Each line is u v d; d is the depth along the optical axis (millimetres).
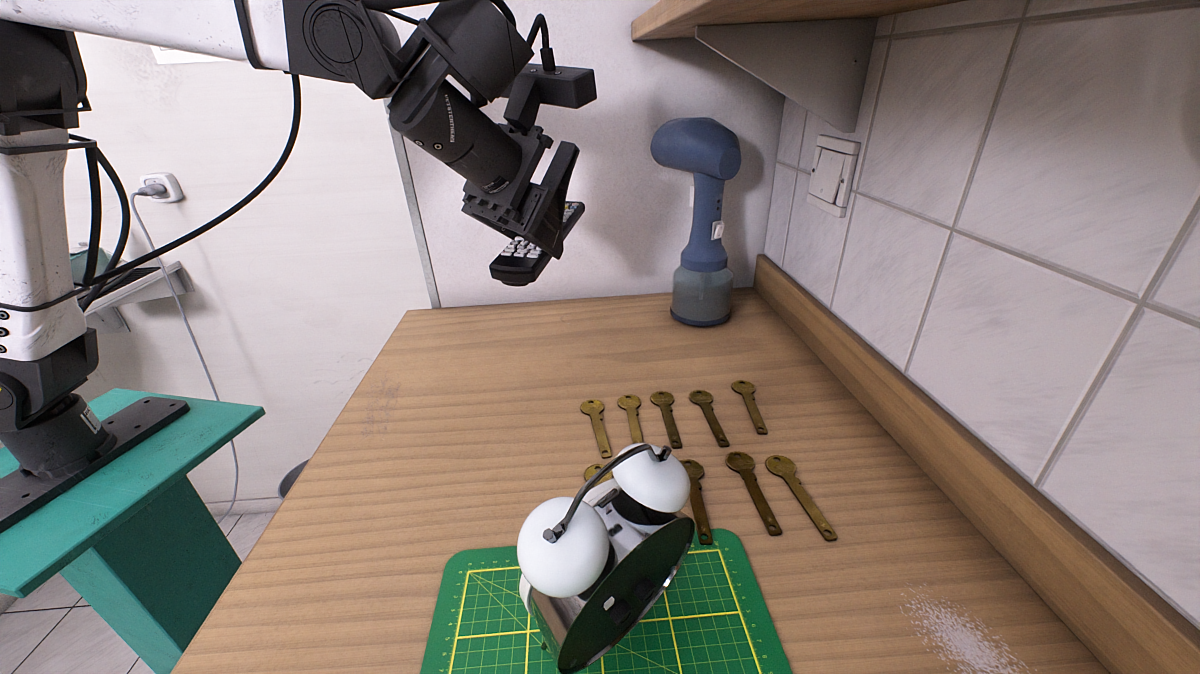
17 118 333
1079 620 308
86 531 412
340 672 313
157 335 1261
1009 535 355
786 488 431
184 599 558
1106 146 284
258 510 1576
